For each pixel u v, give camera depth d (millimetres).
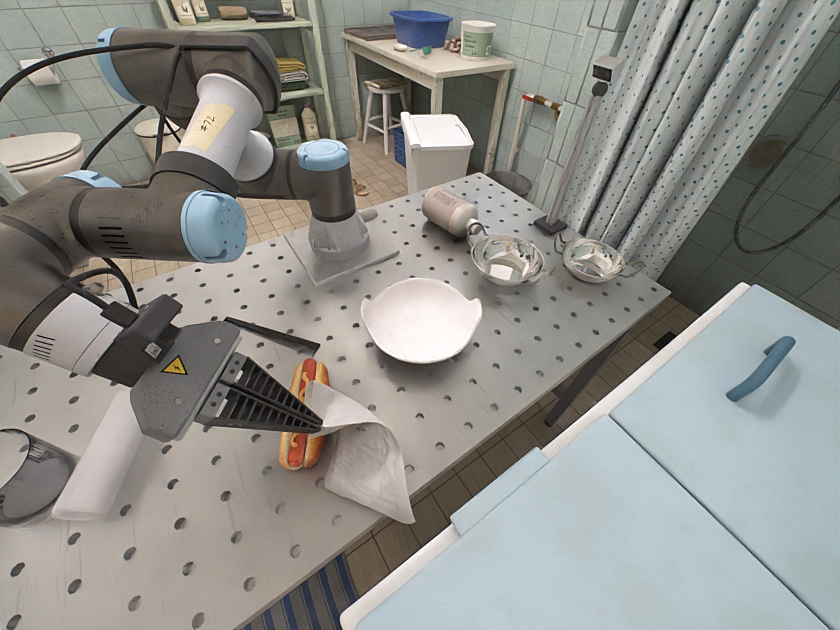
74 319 239
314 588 867
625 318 627
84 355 243
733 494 331
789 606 269
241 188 589
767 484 338
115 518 379
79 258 276
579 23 1536
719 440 368
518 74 1915
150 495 397
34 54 1641
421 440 457
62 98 1791
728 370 433
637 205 856
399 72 1964
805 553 298
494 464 1101
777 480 341
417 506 1009
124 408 467
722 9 543
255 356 536
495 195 917
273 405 337
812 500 329
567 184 728
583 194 936
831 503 328
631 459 347
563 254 688
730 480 340
